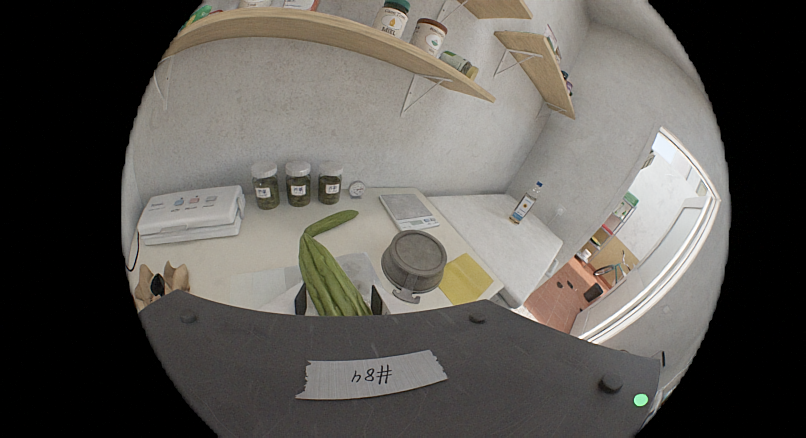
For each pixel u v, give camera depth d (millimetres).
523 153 1279
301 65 305
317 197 534
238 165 349
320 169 457
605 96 753
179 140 168
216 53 130
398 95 518
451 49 479
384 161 667
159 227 114
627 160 735
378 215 583
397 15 240
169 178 178
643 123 574
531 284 592
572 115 876
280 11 103
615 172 820
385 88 479
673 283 418
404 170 754
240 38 154
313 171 524
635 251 2143
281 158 430
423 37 306
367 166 638
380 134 582
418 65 350
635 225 2159
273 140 384
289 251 349
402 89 510
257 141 354
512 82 721
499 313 60
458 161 912
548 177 1238
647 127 555
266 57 235
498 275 577
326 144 495
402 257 400
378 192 694
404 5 231
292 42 250
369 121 528
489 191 1355
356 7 264
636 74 483
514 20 464
